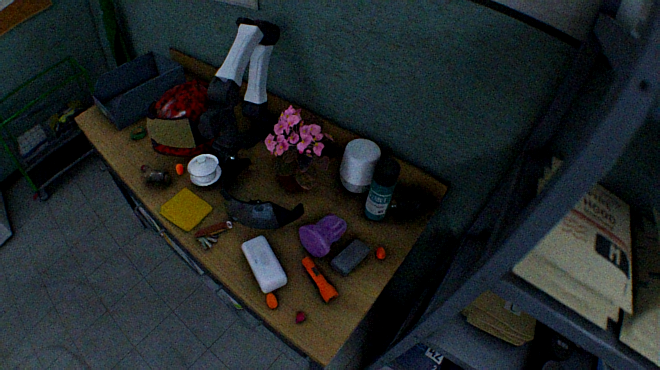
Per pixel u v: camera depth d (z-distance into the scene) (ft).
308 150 2.622
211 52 3.983
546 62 1.727
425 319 2.042
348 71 2.848
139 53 5.543
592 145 0.756
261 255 2.454
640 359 1.025
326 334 2.216
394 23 2.260
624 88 0.599
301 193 3.100
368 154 2.828
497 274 1.343
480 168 2.601
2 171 5.757
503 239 1.261
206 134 2.646
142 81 4.317
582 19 1.394
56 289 4.701
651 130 1.426
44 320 4.226
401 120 2.835
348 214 2.977
